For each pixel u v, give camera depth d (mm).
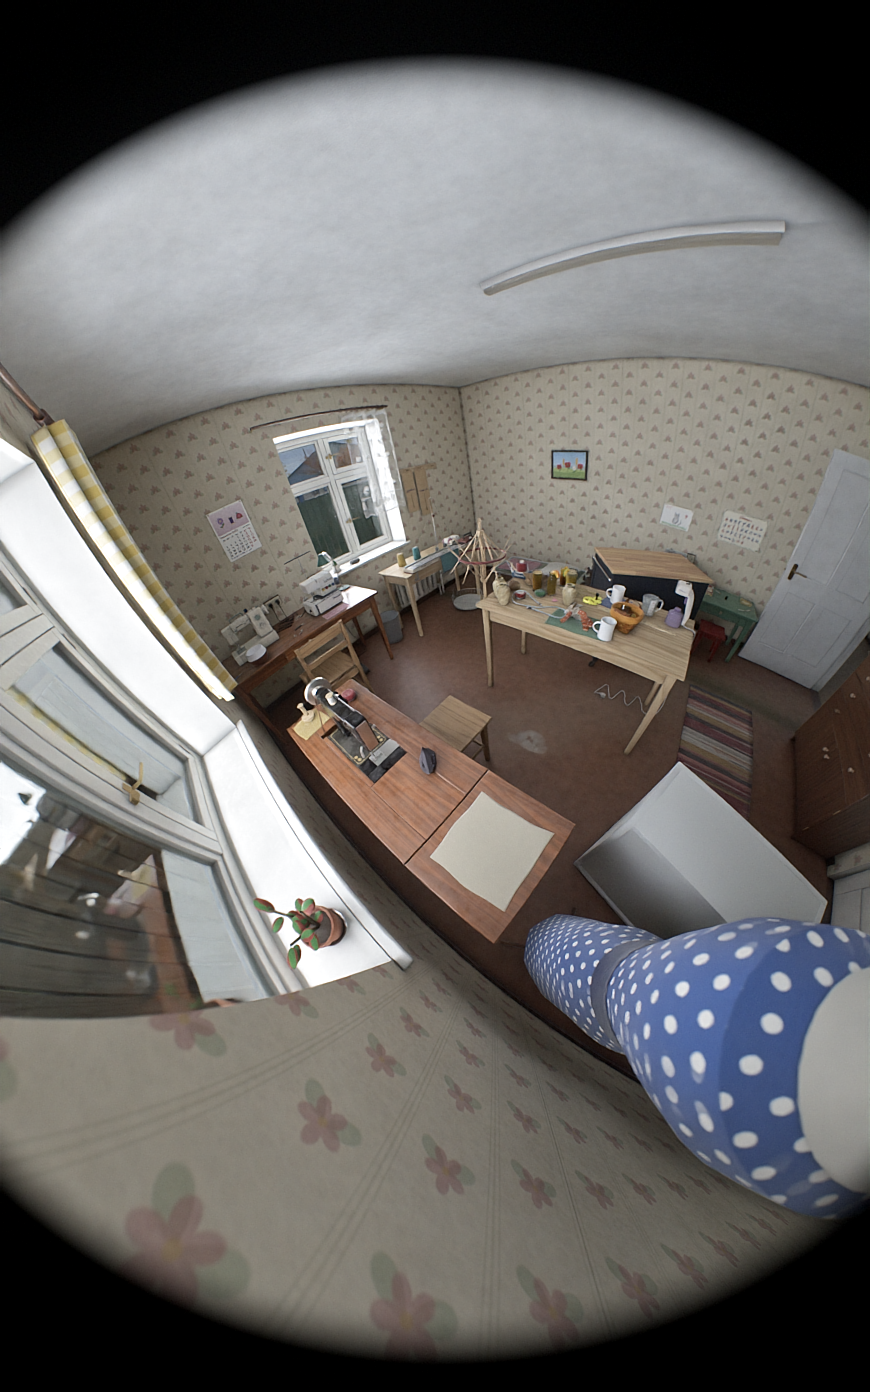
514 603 1685
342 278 401
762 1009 71
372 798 972
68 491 336
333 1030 220
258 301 382
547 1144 154
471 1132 150
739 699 1754
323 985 292
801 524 1124
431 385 2010
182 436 1025
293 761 2111
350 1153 79
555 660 2409
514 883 713
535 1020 778
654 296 429
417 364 1419
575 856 1348
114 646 677
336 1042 204
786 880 473
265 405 1269
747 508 1400
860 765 654
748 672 1914
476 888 721
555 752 1807
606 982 277
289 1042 163
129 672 754
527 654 2520
